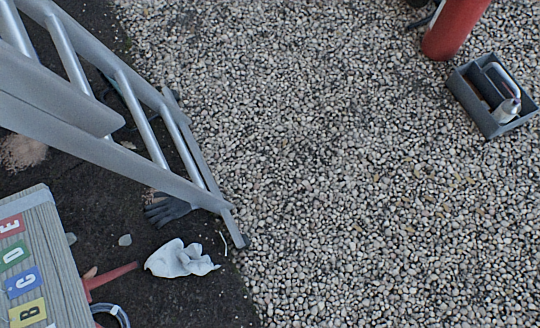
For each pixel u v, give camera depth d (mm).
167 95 1810
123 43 1992
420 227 1723
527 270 1666
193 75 1946
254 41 2015
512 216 1735
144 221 1703
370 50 2013
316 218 1721
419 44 2014
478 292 1633
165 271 1596
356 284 1631
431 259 1665
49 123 776
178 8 2075
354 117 1883
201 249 1660
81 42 1198
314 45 2008
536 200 1755
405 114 1892
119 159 986
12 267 900
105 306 1577
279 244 1690
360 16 2070
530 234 1721
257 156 1811
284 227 1707
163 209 1708
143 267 1641
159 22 2035
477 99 1792
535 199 1761
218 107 1891
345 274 1646
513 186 1778
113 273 1264
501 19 2078
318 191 1757
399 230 1701
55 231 926
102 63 1298
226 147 1822
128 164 1023
